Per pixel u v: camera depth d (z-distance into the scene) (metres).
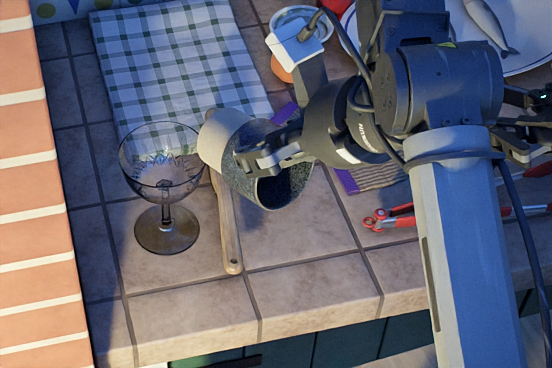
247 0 1.479
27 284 0.837
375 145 0.718
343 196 1.204
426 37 0.671
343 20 1.400
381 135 0.692
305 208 1.193
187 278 1.128
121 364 1.089
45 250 0.806
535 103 1.082
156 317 1.093
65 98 1.345
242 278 1.125
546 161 1.231
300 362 1.235
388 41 0.668
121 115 1.306
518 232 1.156
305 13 1.428
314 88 0.787
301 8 1.428
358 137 0.724
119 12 1.437
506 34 1.391
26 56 0.644
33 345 0.911
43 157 0.721
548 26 1.387
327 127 0.740
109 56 1.390
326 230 1.168
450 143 0.595
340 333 1.200
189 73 1.362
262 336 1.110
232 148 0.895
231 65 1.370
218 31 1.420
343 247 1.150
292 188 0.925
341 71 1.361
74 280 0.847
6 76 0.653
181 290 1.116
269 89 1.342
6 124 0.687
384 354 1.267
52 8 1.439
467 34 1.394
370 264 1.132
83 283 1.129
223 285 1.119
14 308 0.859
